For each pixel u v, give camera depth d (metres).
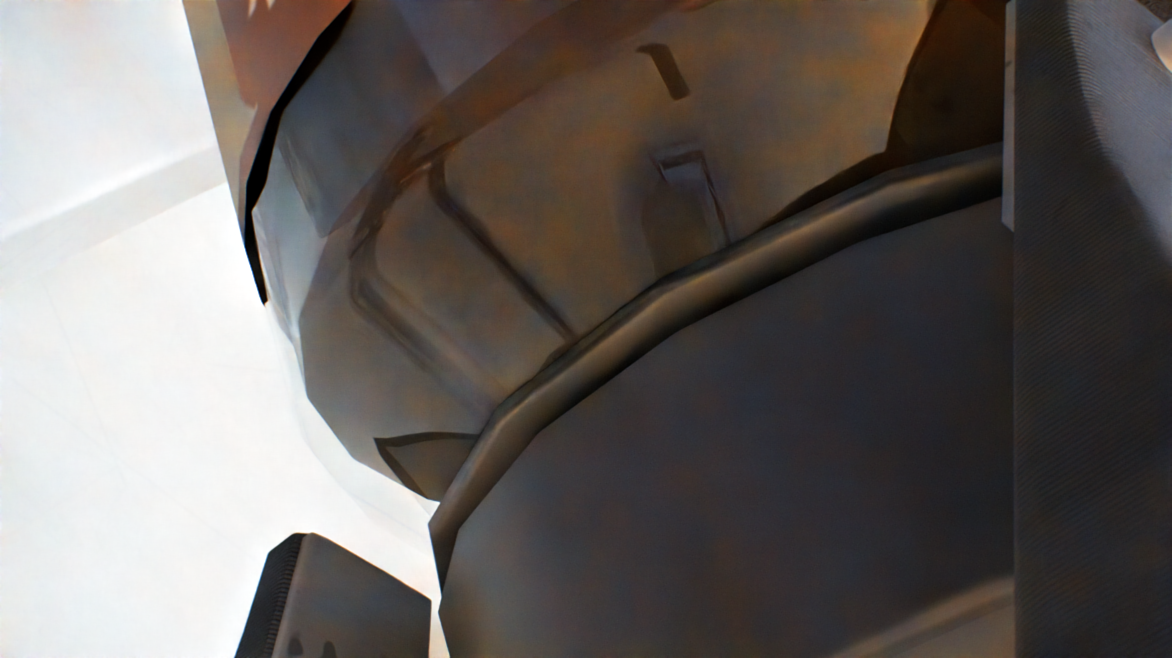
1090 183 0.133
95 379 0.709
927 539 0.146
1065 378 0.125
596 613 0.157
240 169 0.187
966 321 0.151
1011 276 0.151
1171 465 0.115
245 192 0.187
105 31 0.725
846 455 0.150
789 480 0.151
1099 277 0.127
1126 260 0.126
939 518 0.146
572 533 0.159
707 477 0.153
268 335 0.825
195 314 0.790
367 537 0.788
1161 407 0.118
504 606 0.166
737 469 0.152
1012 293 0.151
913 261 0.153
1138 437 0.118
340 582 0.186
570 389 0.163
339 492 0.792
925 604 0.145
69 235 0.684
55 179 0.636
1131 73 0.144
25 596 0.609
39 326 0.702
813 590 0.148
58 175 0.639
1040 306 0.130
